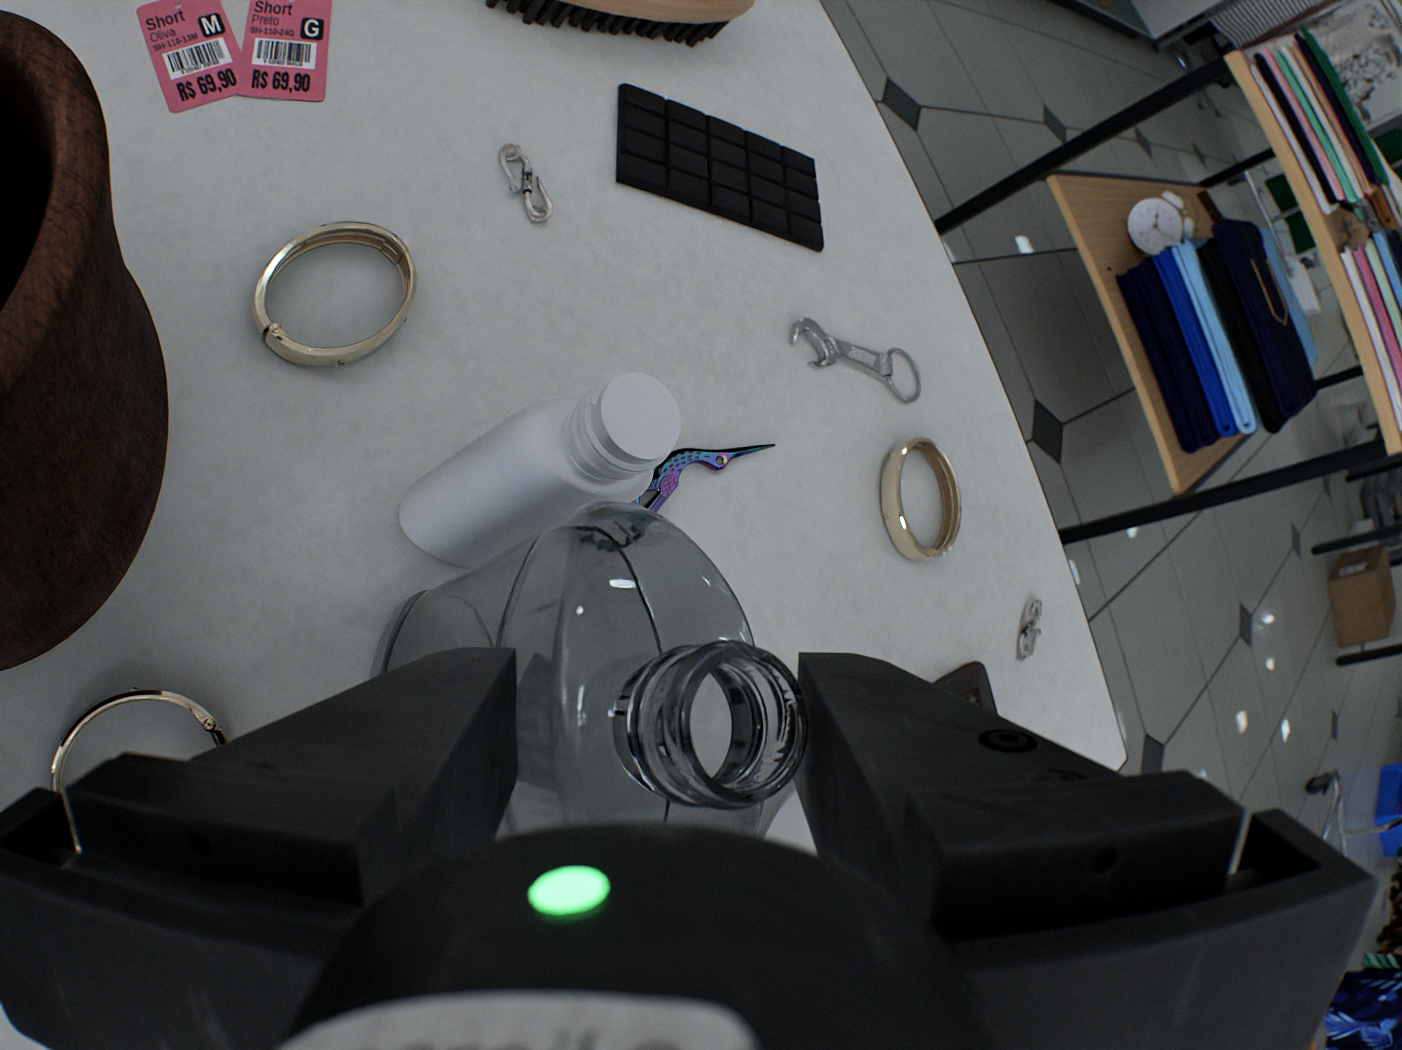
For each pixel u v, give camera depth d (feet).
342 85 1.043
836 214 1.545
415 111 1.100
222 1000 0.187
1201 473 4.835
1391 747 10.772
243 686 0.821
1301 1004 0.199
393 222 1.046
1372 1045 4.010
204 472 0.848
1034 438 5.492
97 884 0.196
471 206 1.117
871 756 0.344
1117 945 0.194
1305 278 11.422
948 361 1.624
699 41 1.467
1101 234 4.815
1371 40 8.278
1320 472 3.747
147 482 0.579
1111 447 6.121
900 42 5.969
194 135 0.908
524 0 1.228
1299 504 9.009
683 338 1.266
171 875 0.219
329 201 1.000
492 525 0.816
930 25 6.369
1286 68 3.273
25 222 0.522
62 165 0.324
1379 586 8.581
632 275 1.242
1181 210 6.018
